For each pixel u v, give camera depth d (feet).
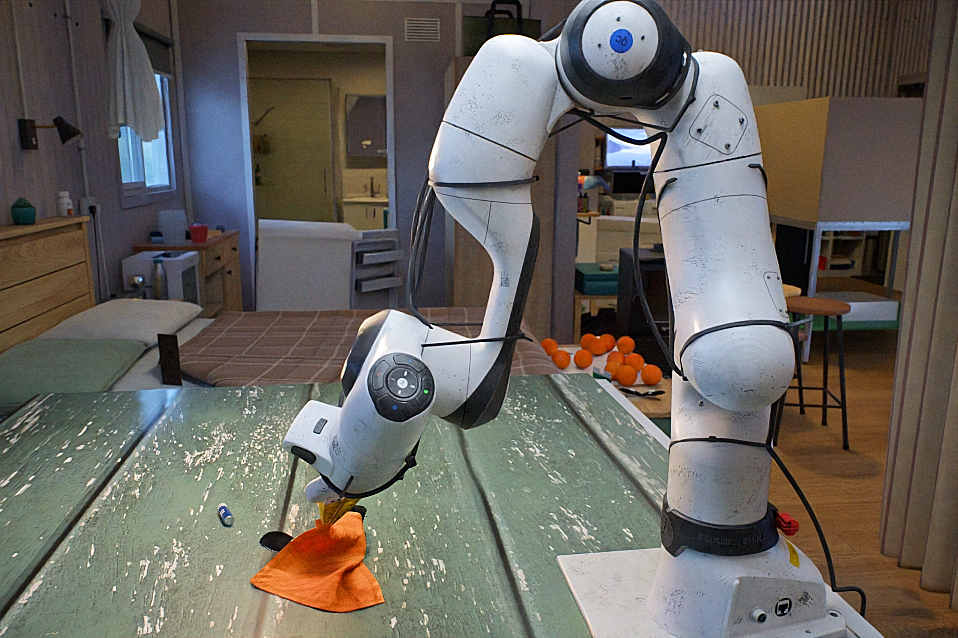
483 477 4.152
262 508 3.772
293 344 9.339
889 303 16.177
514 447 4.581
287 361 8.147
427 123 17.163
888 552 6.994
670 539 2.751
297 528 3.573
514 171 2.480
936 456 6.517
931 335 6.325
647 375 8.964
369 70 24.802
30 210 9.131
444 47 16.844
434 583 3.123
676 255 2.514
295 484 4.048
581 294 14.883
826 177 14.573
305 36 16.450
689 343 2.394
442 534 3.526
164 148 15.999
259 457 4.404
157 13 15.304
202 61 16.355
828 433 11.622
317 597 2.986
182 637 2.764
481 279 14.755
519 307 2.659
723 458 2.585
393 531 3.551
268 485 4.033
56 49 10.737
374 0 16.453
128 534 3.506
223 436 4.726
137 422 4.961
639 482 4.102
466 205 2.496
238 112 16.664
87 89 11.801
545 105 2.460
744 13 25.786
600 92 2.251
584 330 15.630
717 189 2.393
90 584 3.098
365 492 2.685
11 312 8.534
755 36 26.013
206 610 2.928
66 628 2.811
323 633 2.792
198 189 16.926
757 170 2.429
